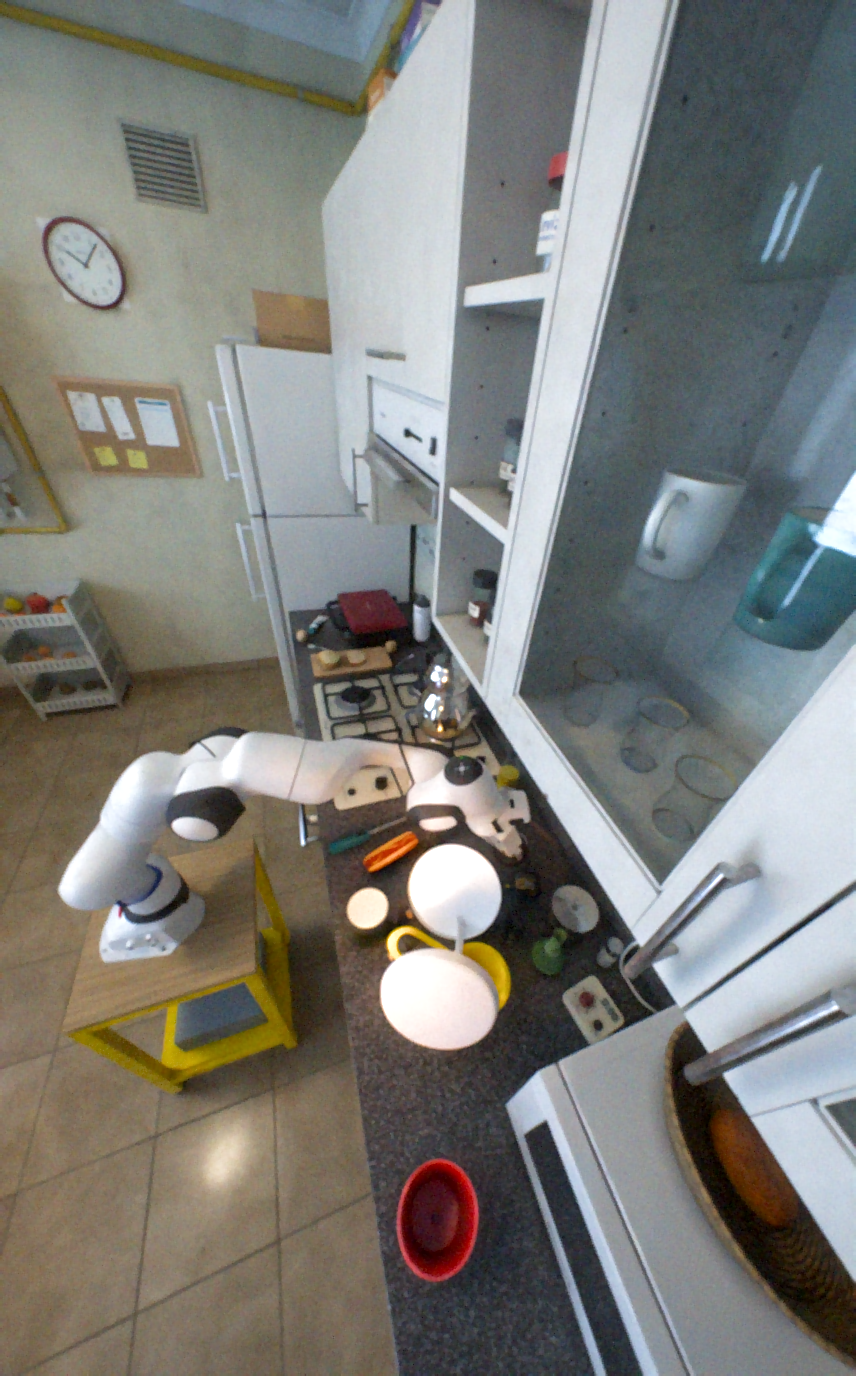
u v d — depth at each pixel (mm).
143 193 1677
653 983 880
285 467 1644
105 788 2214
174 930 1023
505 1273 600
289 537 1805
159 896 954
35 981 1555
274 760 697
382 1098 728
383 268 811
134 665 2814
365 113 1741
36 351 1841
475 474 705
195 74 1561
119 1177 1220
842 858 235
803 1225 474
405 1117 713
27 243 1664
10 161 1544
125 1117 1312
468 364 607
